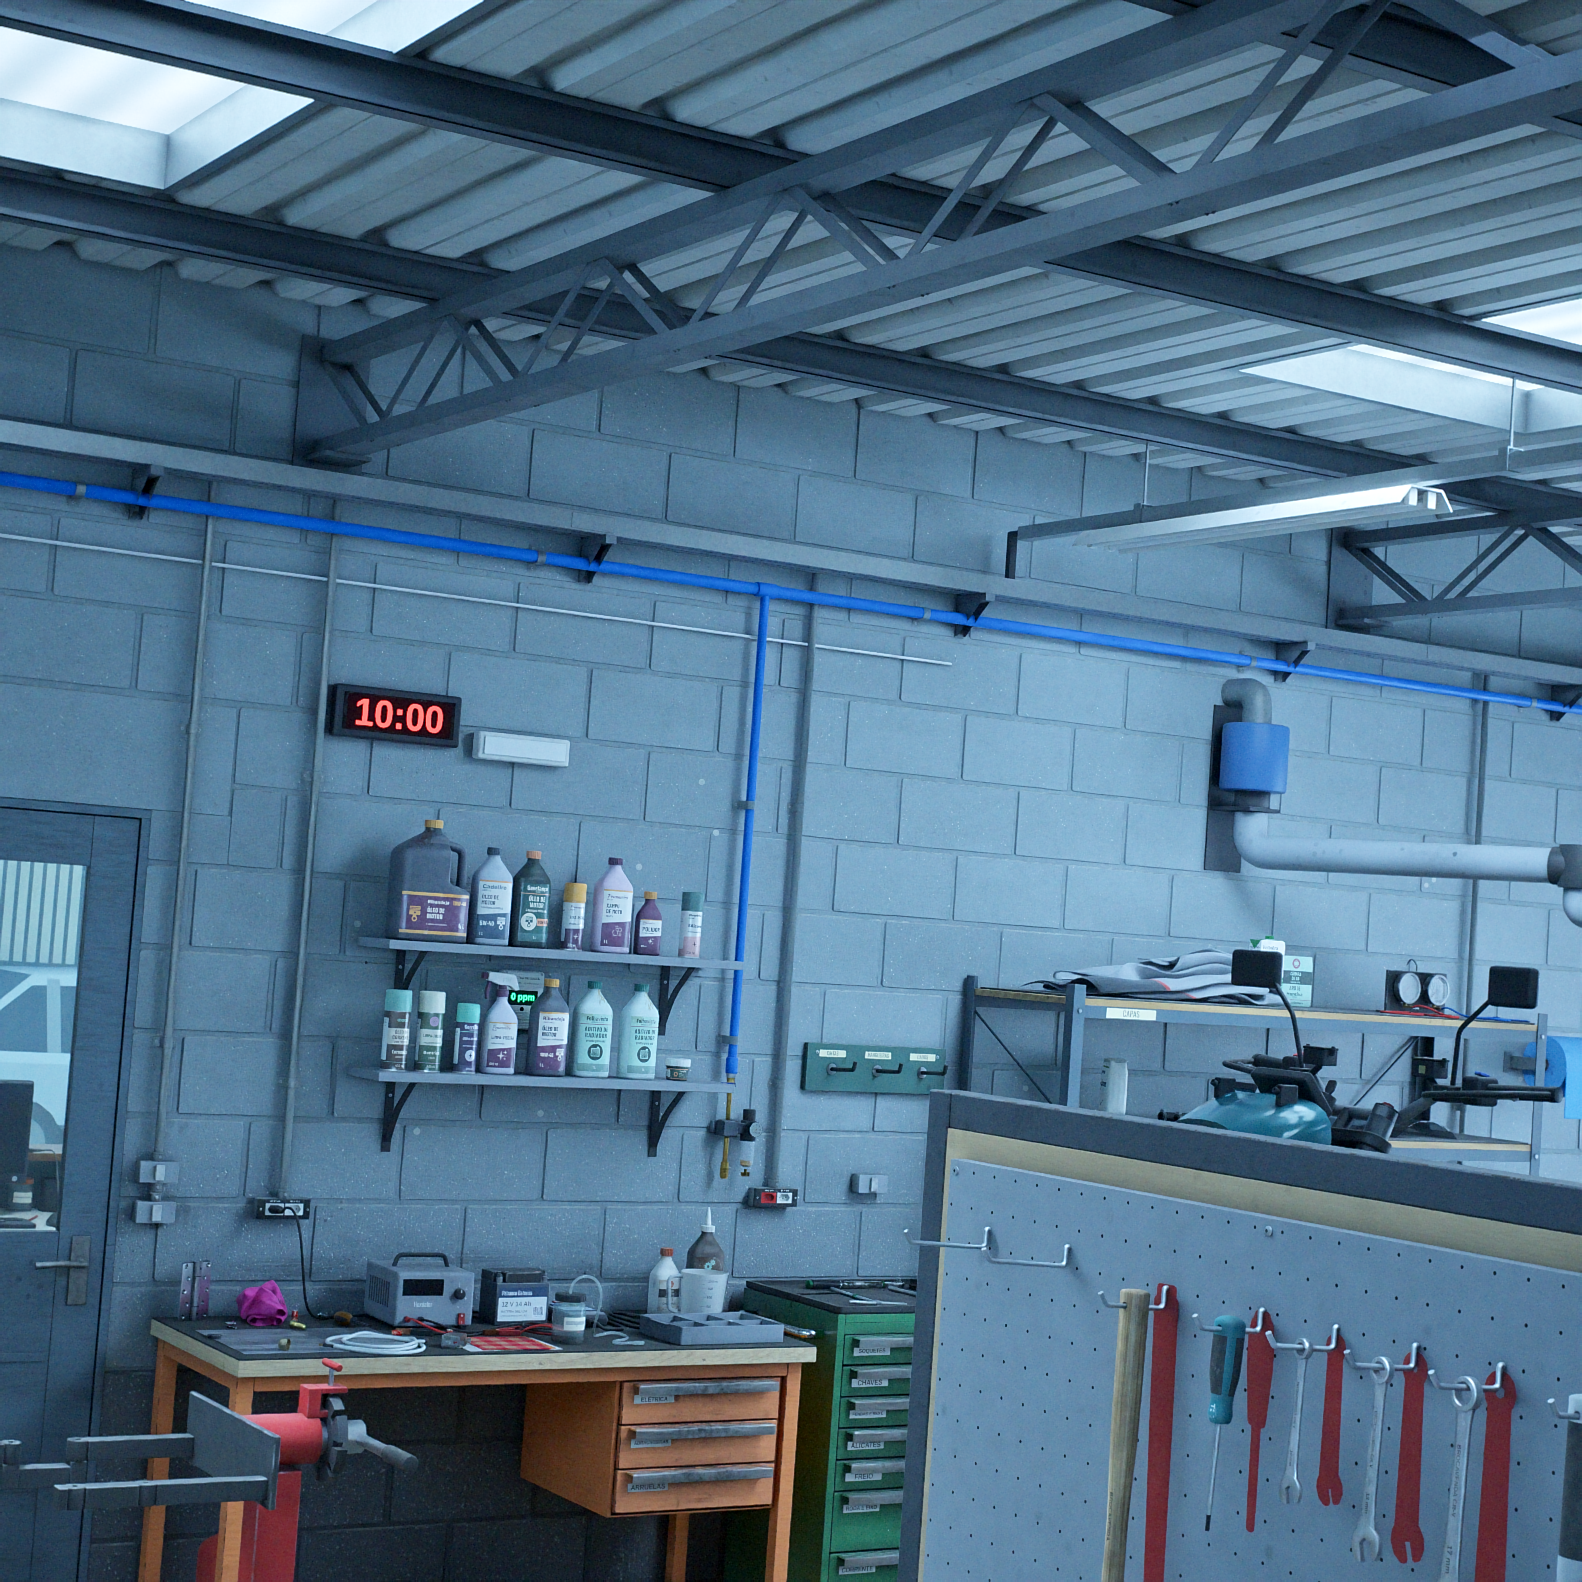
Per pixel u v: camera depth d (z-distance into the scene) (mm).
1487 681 8816
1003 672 7835
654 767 7232
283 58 4644
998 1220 2916
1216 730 8240
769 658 7423
